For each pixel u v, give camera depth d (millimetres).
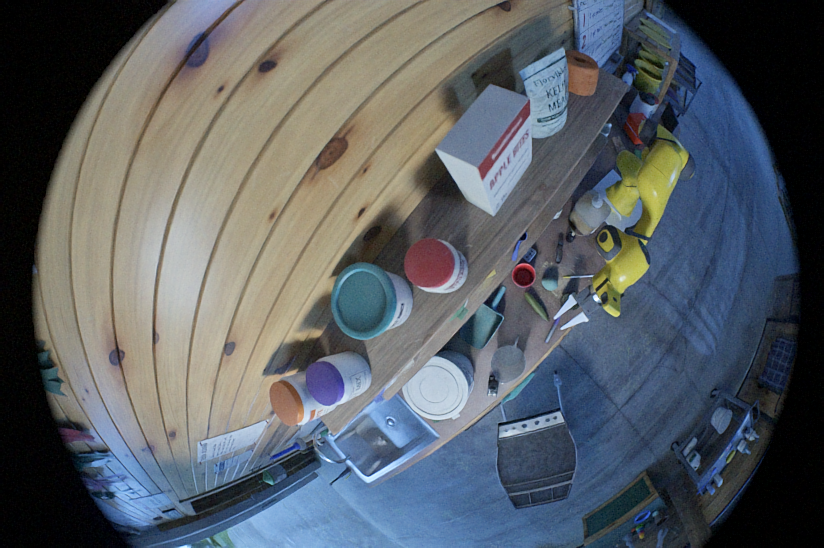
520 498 1197
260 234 323
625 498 1164
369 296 492
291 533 3460
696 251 1212
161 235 180
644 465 1280
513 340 1141
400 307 510
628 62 718
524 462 1222
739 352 771
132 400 207
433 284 438
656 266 1453
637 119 693
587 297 573
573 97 419
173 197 169
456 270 450
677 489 779
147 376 239
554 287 1027
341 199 402
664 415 1288
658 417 1321
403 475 2319
